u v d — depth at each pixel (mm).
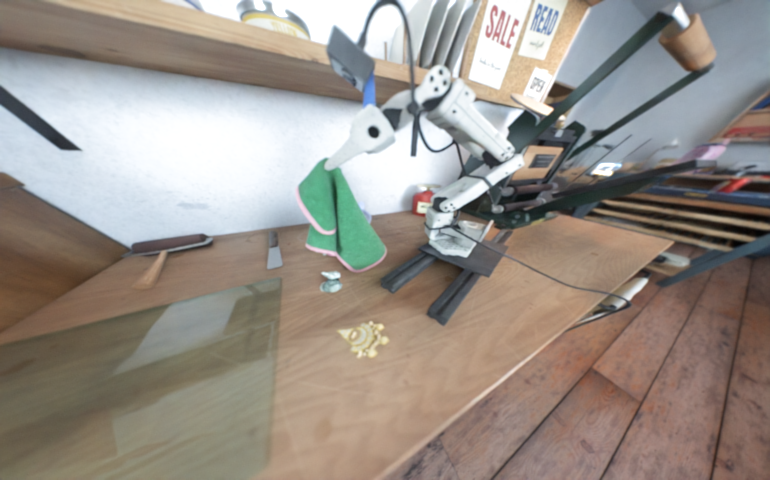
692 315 1008
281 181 416
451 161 594
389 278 259
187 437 127
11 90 219
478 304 246
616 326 931
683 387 686
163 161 314
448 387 157
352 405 145
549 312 236
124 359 173
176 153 314
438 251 324
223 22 173
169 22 161
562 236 467
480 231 279
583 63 1816
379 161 486
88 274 296
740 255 950
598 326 929
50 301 249
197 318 217
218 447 123
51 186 281
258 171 384
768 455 531
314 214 218
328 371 167
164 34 171
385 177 528
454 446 535
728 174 1600
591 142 477
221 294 254
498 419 592
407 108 161
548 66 492
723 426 587
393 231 475
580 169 2630
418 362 176
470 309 238
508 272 316
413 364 174
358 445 125
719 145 1590
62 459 117
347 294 259
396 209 638
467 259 301
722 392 673
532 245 416
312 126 370
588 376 714
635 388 680
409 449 124
